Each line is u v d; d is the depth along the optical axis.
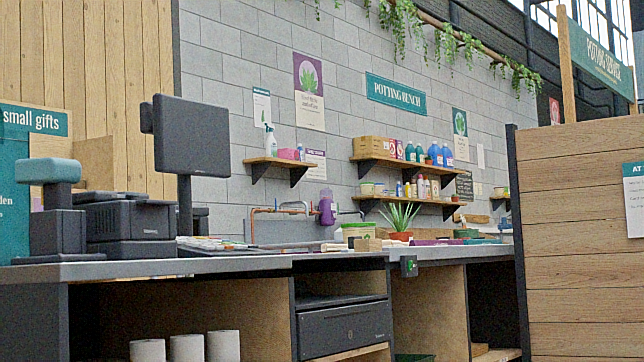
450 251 2.522
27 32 4.125
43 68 4.198
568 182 2.882
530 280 2.936
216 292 1.885
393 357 2.159
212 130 1.935
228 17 5.591
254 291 1.825
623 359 2.746
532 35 11.901
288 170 6.044
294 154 5.855
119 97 4.633
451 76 9.003
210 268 1.533
